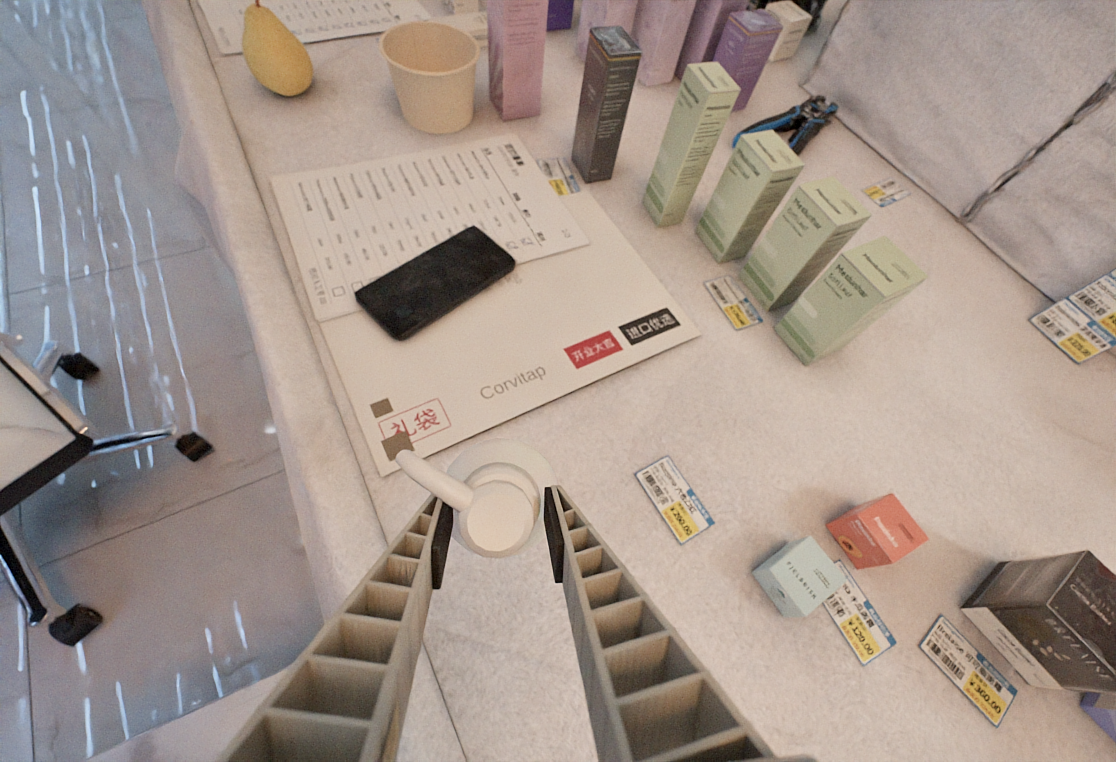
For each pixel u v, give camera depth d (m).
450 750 0.292
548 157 0.585
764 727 0.325
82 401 1.121
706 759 0.062
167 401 1.146
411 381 0.413
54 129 1.520
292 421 0.355
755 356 0.477
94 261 1.306
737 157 0.458
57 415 0.697
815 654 0.351
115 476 1.051
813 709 0.334
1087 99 0.489
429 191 0.526
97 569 0.964
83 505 1.016
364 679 0.073
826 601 0.369
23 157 1.449
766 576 0.355
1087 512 0.439
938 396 0.482
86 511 1.011
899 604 0.376
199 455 1.060
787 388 0.464
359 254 0.472
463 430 0.395
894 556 0.351
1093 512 0.439
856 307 0.404
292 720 0.064
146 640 0.918
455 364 0.426
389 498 0.367
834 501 0.412
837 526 0.387
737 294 0.512
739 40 0.597
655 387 0.445
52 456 0.675
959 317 0.541
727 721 0.068
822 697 0.338
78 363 1.108
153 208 1.418
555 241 0.512
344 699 0.074
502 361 0.433
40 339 1.180
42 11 1.798
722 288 0.514
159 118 1.603
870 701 0.341
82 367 1.112
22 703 0.852
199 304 1.283
